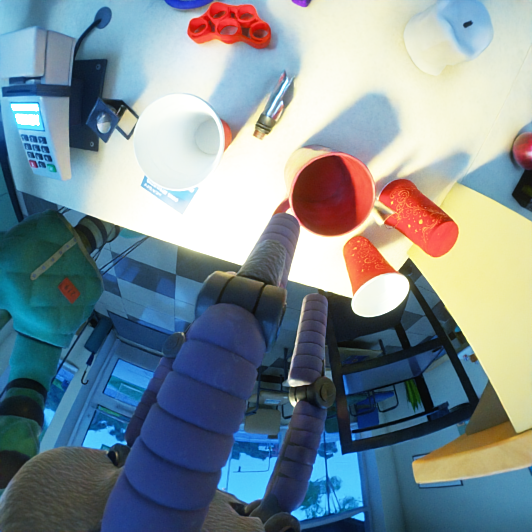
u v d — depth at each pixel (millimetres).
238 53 145
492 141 153
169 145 163
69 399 1194
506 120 125
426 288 1361
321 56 143
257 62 153
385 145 199
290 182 159
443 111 153
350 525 1323
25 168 203
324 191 244
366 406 2408
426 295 1416
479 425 128
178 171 163
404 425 1886
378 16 99
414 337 1880
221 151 127
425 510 806
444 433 1289
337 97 172
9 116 133
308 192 247
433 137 178
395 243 288
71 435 1051
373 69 143
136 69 146
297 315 1583
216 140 212
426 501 883
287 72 159
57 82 96
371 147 204
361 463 1797
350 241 282
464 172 196
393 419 2120
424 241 168
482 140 158
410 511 930
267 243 57
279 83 153
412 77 137
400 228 213
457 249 195
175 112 132
